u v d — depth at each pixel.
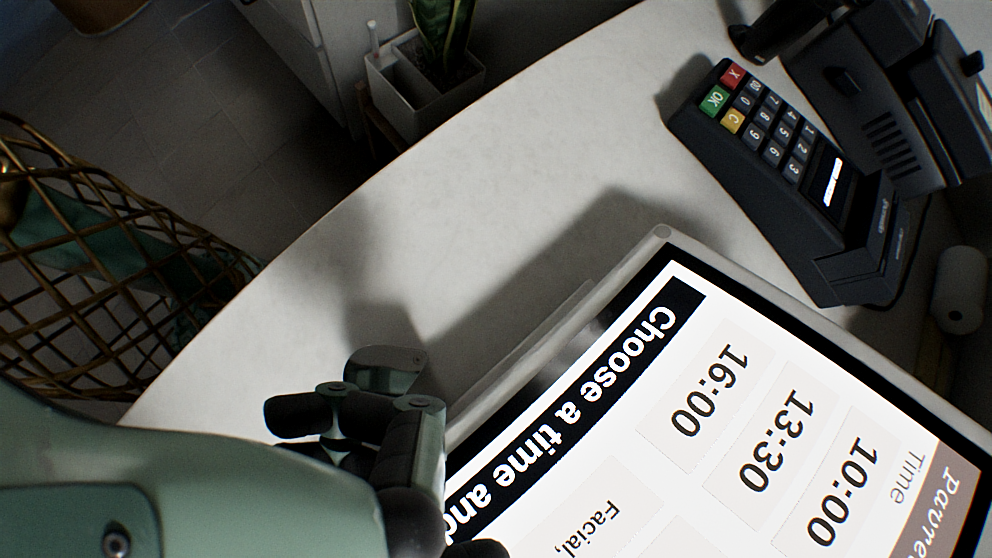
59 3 0.810
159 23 1.096
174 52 1.088
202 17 1.132
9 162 0.216
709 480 0.101
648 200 0.217
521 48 0.867
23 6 0.971
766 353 0.118
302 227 1.072
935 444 0.076
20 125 0.215
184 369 0.158
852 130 0.247
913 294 0.263
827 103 0.254
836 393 0.100
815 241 0.193
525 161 0.208
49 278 0.867
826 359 0.110
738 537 0.088
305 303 0.176
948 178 0.187
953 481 0.067
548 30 0.759
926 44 0.167
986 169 0.155
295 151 1.107
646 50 0.241
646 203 0.216
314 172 1.106
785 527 0.083
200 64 1.099
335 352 0.174
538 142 0.211
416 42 0.738
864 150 0.246
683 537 0.093
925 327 0.257
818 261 0.201
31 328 0.215
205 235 0.597
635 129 0.225
